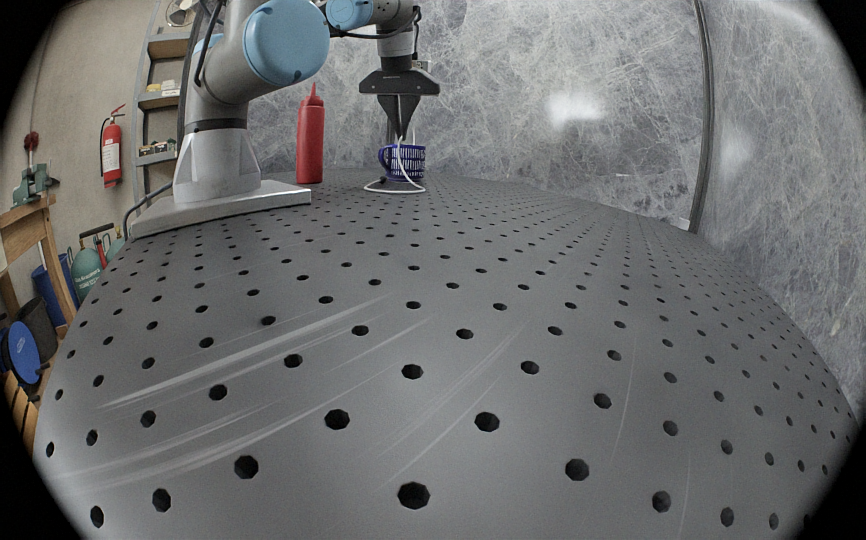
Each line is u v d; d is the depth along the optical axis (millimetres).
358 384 62
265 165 755
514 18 621
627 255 194
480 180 802
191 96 167
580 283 132
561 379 67
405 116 447
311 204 271
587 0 448
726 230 282
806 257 67
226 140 212
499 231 220
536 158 744
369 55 883
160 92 627
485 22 689
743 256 208
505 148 803
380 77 384
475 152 880
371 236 178
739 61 150
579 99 601
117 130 561
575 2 475
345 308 94
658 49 387
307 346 72
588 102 587
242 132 235
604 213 448
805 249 70
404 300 104
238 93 170
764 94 110
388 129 1101
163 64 686
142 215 144
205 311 75
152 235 142
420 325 90
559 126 667
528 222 268
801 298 69
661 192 522
